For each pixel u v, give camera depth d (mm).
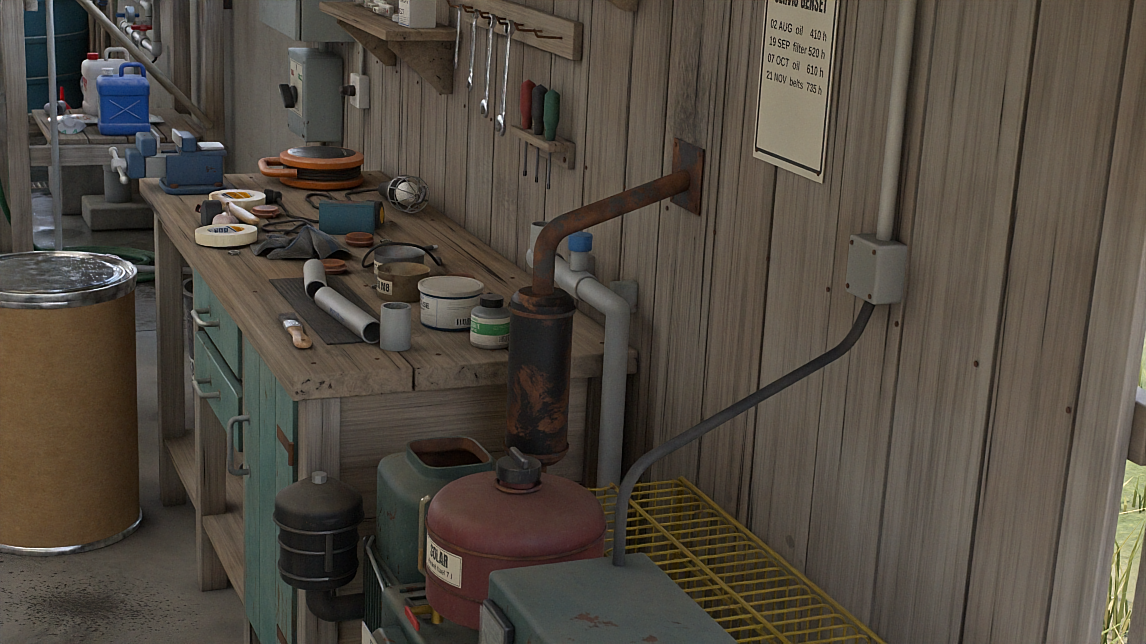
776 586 2516
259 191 4182
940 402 2194
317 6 4621
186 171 4115
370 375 2864
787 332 2554
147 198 4173
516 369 2785
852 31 2335
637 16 2974
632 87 3012
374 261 3421
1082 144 1907
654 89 2928
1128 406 1880
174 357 4357
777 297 2576
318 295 3172
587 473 3111
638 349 3058
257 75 5987
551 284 2770
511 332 2784
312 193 4160
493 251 3711
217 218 3732
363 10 4158
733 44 2653
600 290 3012
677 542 2527
